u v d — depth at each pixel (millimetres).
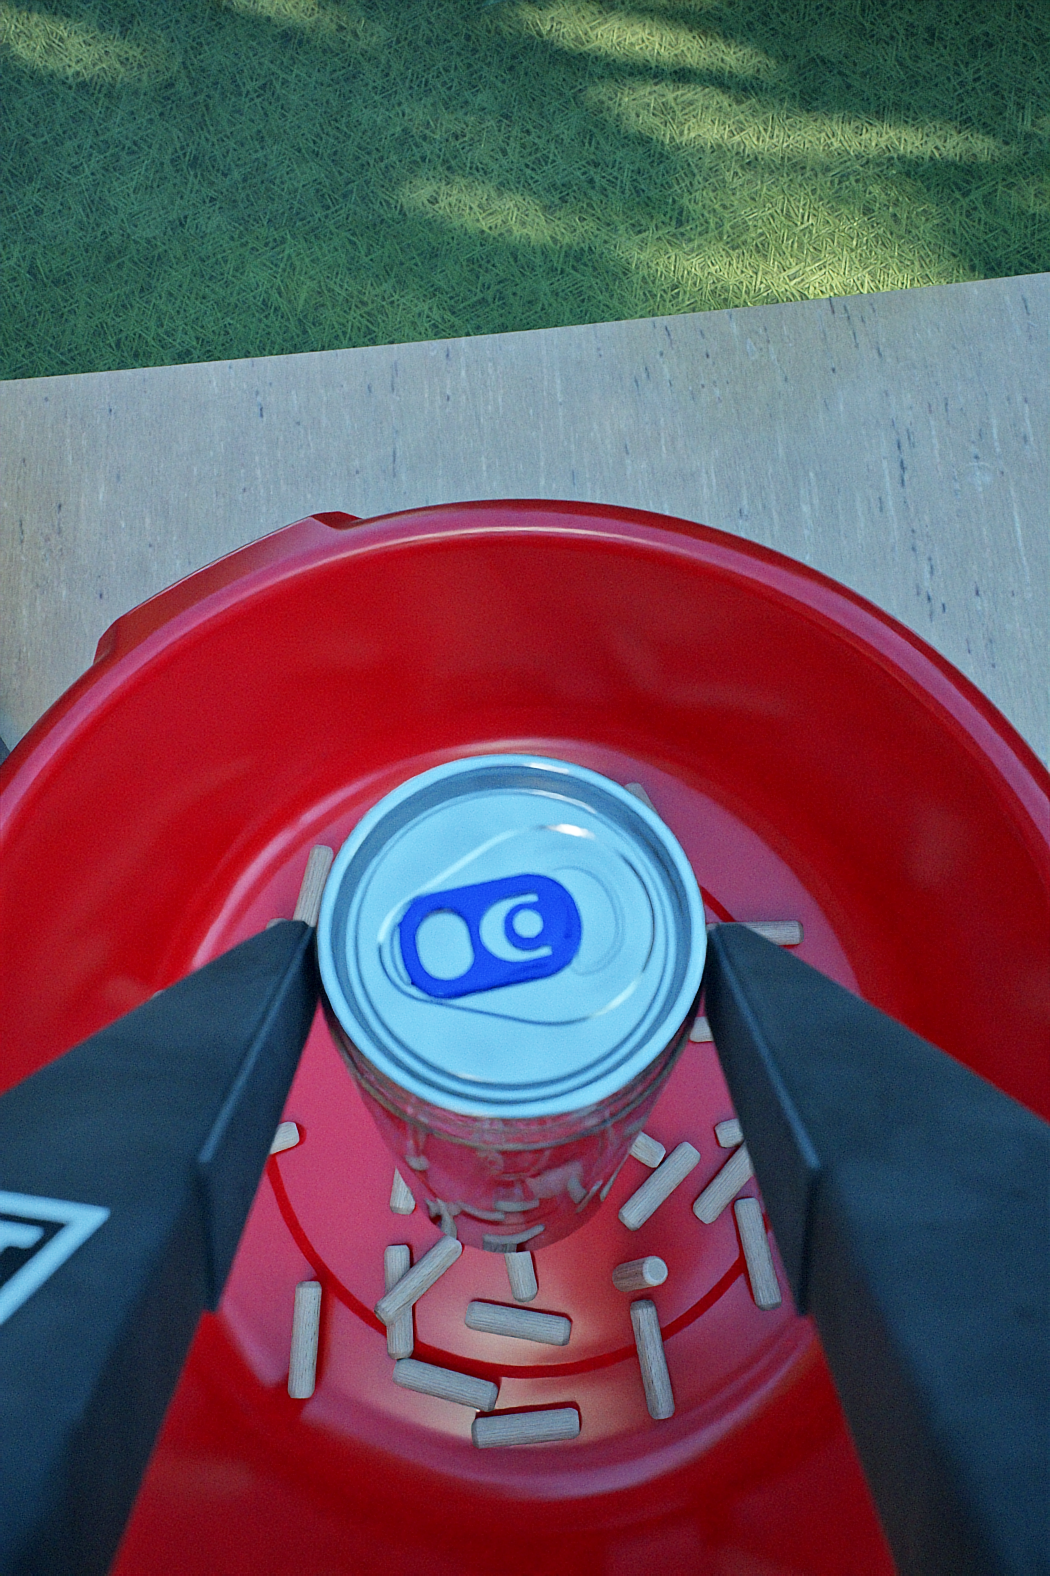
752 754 493
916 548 556
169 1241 108
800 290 1610
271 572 416
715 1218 467
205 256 1687
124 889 463
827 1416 430
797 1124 125
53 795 408
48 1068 134
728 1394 457
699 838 521
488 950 167
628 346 598
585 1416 459
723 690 467
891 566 554
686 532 410
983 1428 85
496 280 1646
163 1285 106
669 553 411
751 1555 382
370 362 605
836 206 1645
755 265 1626
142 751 433
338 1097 496
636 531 411
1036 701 531
